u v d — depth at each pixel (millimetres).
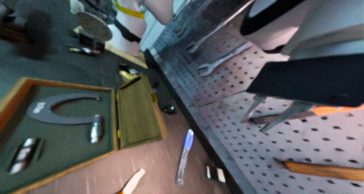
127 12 281
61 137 114
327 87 77
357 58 65
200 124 442
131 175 145
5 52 132
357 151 170
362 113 166
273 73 107
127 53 410
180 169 218
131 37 352
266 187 253
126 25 313
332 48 73
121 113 177
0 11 123
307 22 83
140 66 445
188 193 197
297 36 88
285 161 220
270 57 240
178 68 450
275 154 240
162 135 115
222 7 312
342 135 179
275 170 241
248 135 276
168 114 344
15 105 103
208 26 345
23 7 198
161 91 435
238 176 344
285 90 99
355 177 158
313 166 190
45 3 254
